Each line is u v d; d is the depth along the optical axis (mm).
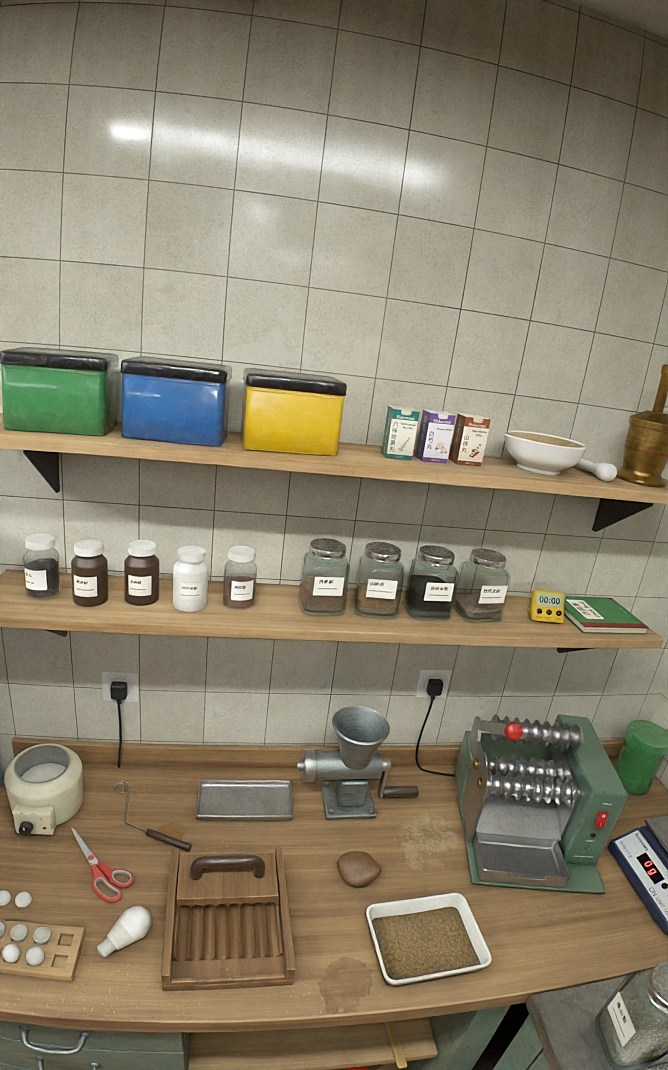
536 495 1241
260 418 934
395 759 1427
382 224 1005
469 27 898
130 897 998
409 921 1017
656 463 1090
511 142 979
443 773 1425
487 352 1114
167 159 918
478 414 1157
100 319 995
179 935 924
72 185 909
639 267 1092
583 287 1093
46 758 1193
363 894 1074
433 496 1208
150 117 889
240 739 1363
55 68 836
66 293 971
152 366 885
